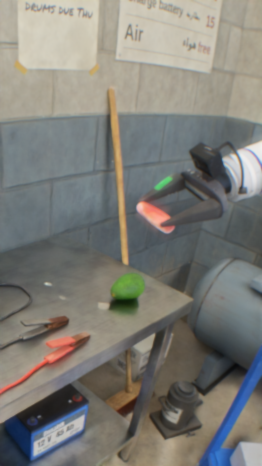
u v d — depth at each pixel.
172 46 1.064
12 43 0.798
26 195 1.121
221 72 1.283
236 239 1.753
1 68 0.827
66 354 0.813
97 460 1.322
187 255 1.960
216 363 1.703
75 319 0.908
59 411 1.261
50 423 1.235
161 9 0.946
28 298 0.981
